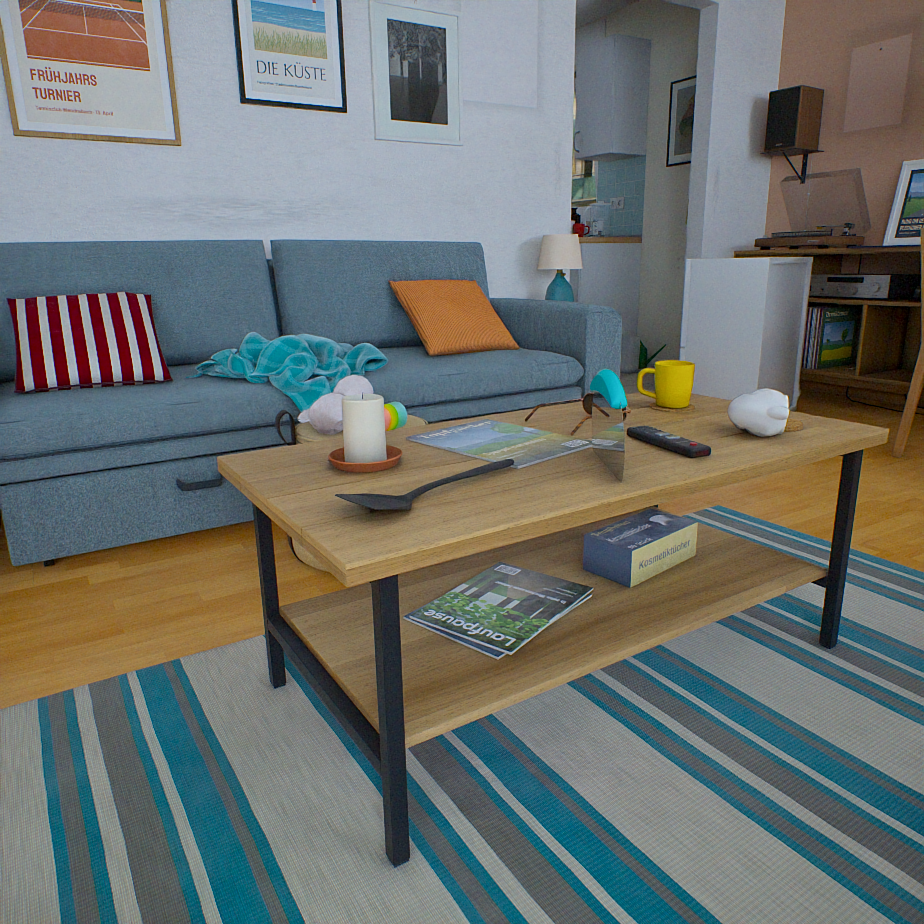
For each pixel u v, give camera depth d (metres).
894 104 3.599
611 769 1.116
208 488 2.017
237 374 2.129
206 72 2.592
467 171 3.215
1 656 1.483
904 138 3.584
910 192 3.560
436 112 3.065
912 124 3.543
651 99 4.905
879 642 1.466
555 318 2.729
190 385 2.068
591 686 1.332
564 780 1.094
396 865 0.941
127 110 2.484
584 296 5.011
